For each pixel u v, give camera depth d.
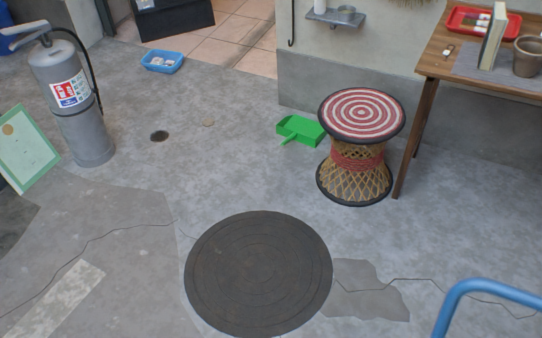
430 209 2.073
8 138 2.212
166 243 2.033
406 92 2.209
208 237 2.037
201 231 2.065
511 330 1.678
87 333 1.768
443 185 2.164
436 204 2.090
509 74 1.515
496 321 1.704
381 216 2.062
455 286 0.815
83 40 3.138
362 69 2.237
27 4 3.091
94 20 3.172
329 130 1.877
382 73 2.201
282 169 2.296
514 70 1.504
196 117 2.612
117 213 2.166
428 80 1.655
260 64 2.936
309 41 2.285
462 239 1.955
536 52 1.493
